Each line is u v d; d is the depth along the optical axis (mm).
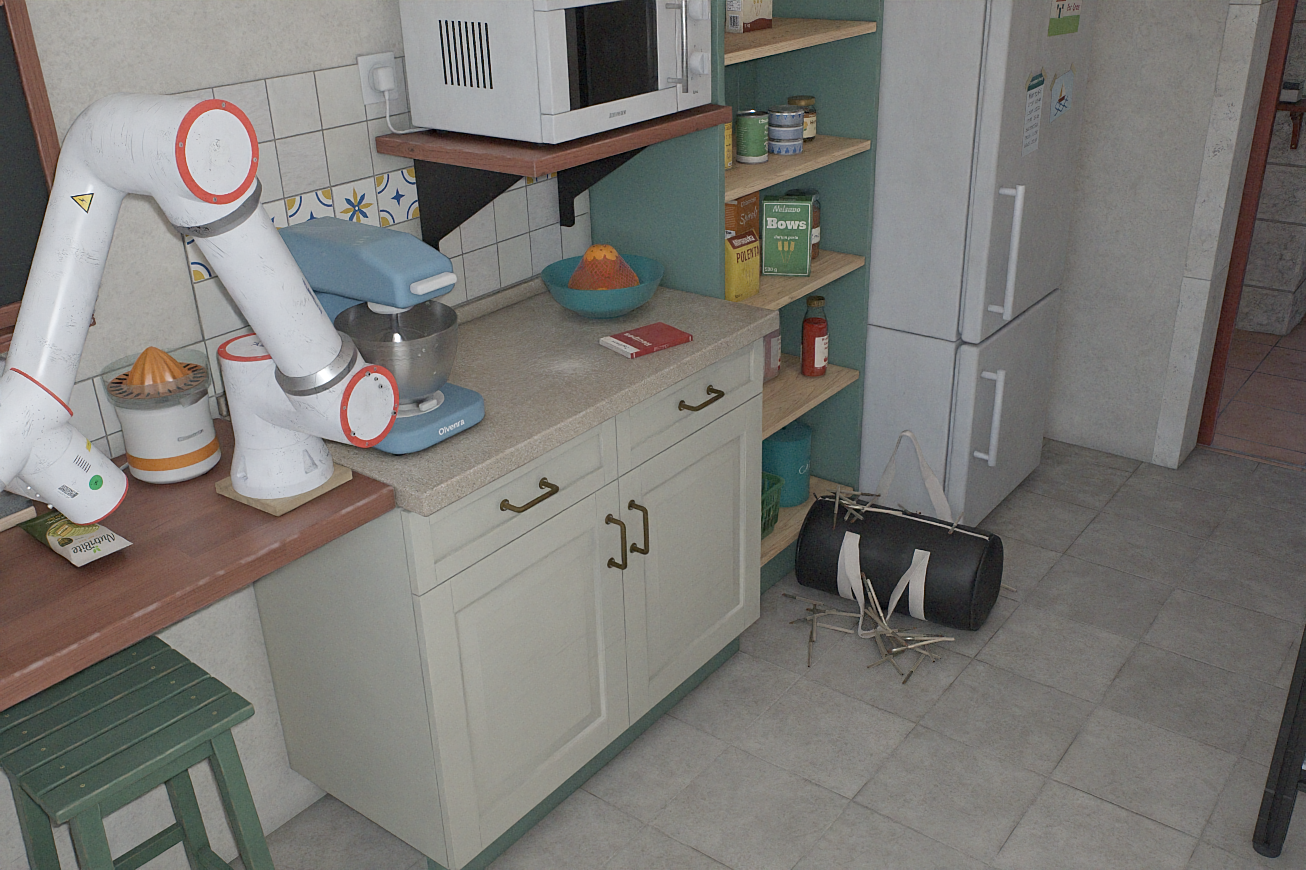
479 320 2467
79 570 1592
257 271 1445
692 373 2263
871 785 2465
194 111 1295
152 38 1802
